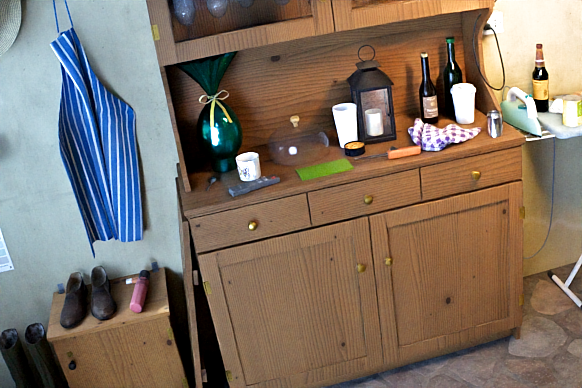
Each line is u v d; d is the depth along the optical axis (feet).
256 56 8.780
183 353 9.779
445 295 9.152
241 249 8.230
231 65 8.759
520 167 8.583
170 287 9.881
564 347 9.499
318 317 8.867
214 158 8.564
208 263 8.212
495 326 9.526
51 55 8.245
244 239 8.186
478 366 9.460
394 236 8.624
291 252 8.413
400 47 9.123
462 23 9.133
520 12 9.304
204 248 8.124
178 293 9.945
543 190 10.556
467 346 9.821
